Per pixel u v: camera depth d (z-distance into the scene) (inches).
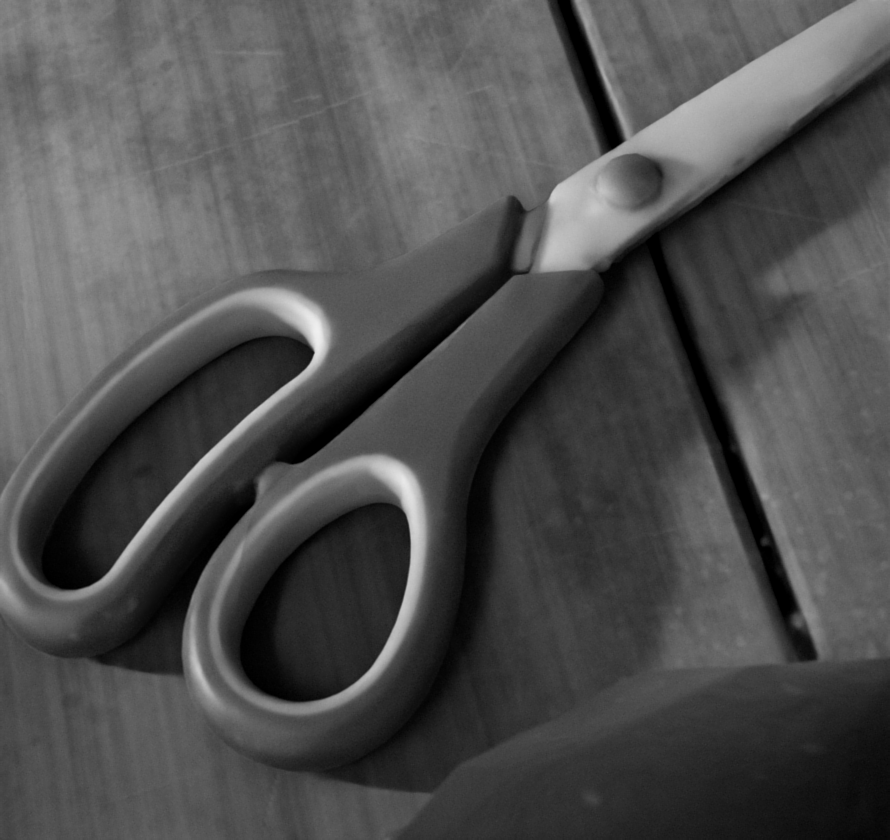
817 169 15.19
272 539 13.56
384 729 12.85
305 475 13.71
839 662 2.05
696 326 14.62
